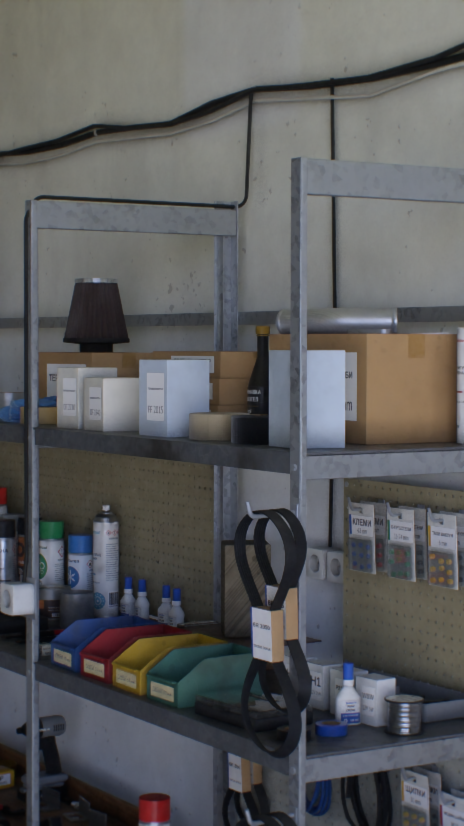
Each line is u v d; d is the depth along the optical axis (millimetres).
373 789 3647
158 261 4538
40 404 3990
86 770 4936
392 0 3679
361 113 3779
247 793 3960
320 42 3904
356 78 3748
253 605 2945
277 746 3037
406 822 3461
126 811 4466
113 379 3627
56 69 5017
